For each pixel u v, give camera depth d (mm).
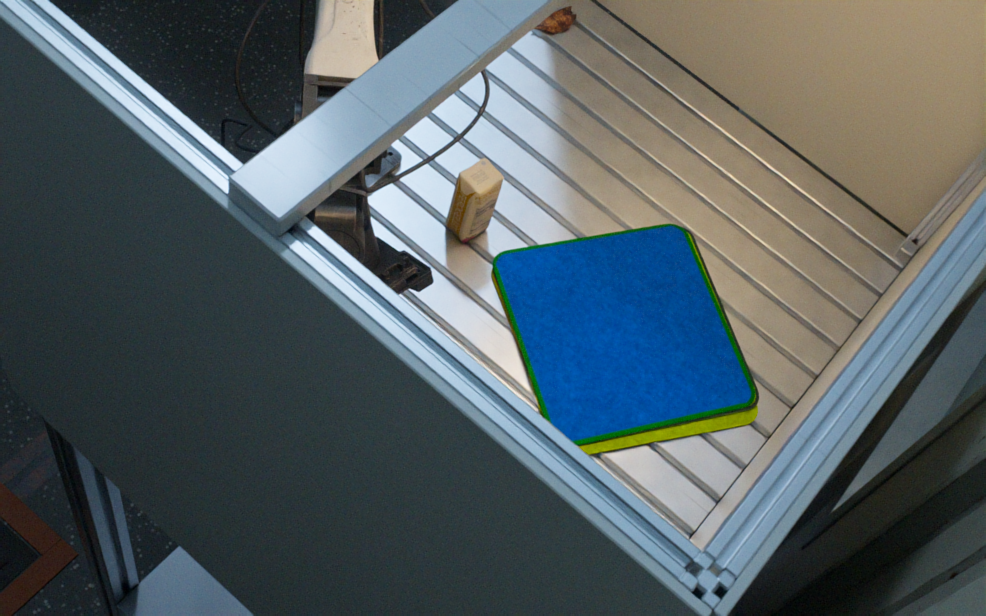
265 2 1154
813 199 1537
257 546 994
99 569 1720
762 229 1498
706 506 1306
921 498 838
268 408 765
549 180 1474
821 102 1492
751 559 580
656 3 1564
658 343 1381
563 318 1374
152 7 2627
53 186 764
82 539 1619
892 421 1222
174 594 1814
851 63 1427
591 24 1609
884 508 936
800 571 1083
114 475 1172
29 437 2128
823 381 1223
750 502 593
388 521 753
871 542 897
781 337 1427
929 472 878
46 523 2063
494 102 1516
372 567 832
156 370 868
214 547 1093
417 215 1415
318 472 781
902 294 672
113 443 1092
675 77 1591
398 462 682
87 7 2595
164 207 668
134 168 661
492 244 1415
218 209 624
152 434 986
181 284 727
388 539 775
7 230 889
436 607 798
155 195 666
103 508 1521
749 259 1473
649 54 1602
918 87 1387
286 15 2684
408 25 2735
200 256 679
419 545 745
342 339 626
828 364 1409
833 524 1105
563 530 598
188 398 861
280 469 827
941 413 1234
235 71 1150
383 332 600
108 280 811
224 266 666
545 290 1387
